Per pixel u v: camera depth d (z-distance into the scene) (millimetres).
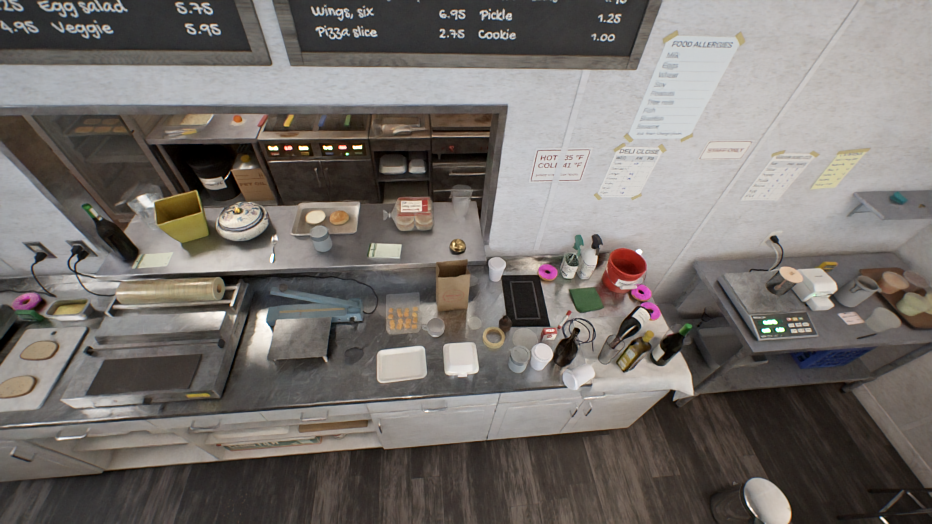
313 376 1684
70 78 1241
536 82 1403
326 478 2219
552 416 2058
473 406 1838
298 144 2889
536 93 1435
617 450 2400
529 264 2172
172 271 1768
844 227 2230
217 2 1116
